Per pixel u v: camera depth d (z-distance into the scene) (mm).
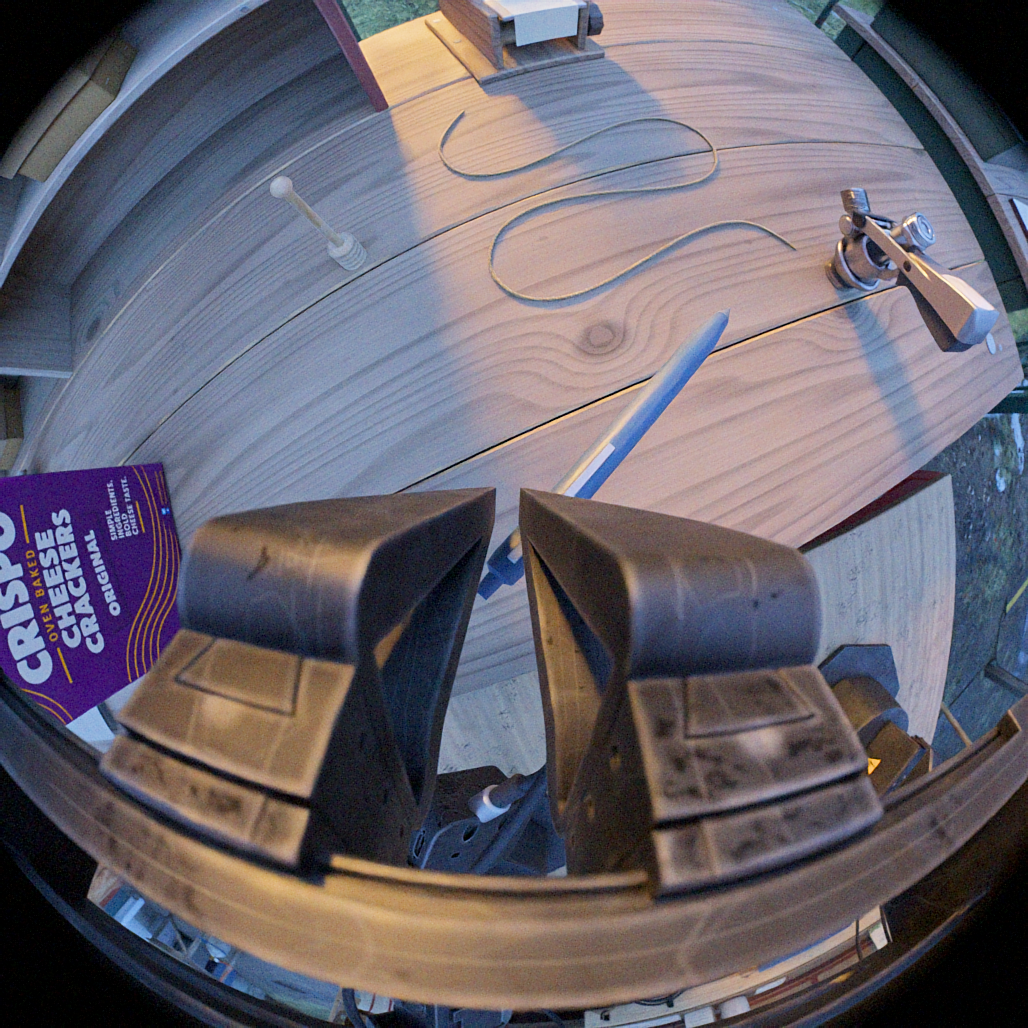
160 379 274
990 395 229
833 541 339
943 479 320
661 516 57
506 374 261
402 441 270
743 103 215
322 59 221
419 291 257
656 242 243
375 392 267
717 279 244
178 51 74
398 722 57
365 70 181
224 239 256
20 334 192
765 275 240
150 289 264
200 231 257
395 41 220
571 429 263
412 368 263
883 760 251
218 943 1627
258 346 267
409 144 240
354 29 319
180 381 274
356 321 261
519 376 261
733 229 237
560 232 246
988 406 231
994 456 994
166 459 283
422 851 115
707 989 519
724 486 262
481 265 252
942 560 331
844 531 341
